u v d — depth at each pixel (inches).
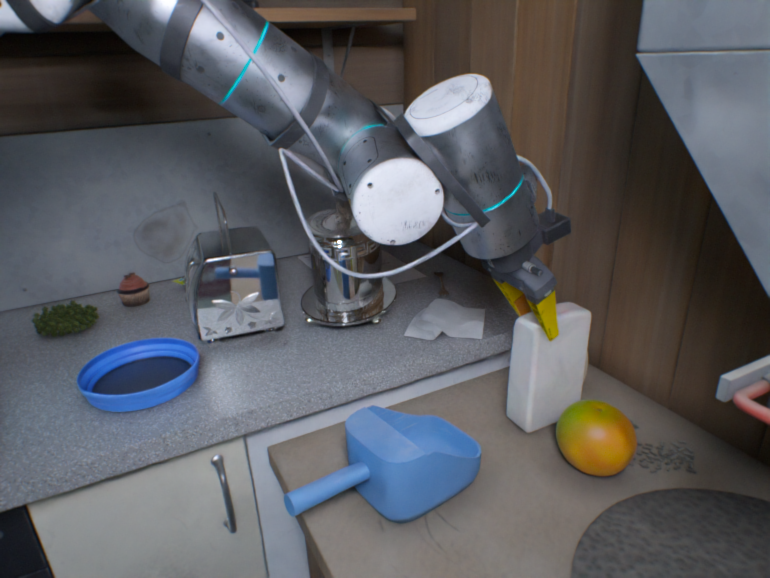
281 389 33.55
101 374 35.32
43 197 44.24
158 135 46.49
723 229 29.43
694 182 30.29
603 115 34.64
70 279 47.26
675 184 31.32
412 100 54.33
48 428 30.77
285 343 38.96
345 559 25.34
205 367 36.30
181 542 34.65
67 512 30.48
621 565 24.33
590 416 28.56
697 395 33.04
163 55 21.59
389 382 35.86
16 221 43.96
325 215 42.15
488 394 37.11
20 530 29.61
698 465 30.15
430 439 32.49
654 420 33.90
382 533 26.64
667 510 27.11
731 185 17.28
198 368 36.21
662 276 33.39
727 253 29.52
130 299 45.40
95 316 43.19
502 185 23.39
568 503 27.97
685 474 29.55
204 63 21.87
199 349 38.61
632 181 33.82
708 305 31.14
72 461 28.11
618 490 28.66
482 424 34.15
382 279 42.73
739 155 16.74
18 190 43.30
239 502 35.63
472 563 24.89
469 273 50.02
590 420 28.39
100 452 28.69
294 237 55.37
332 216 41.80
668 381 34.66
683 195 31.04
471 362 40.92
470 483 29.22
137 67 44.20
